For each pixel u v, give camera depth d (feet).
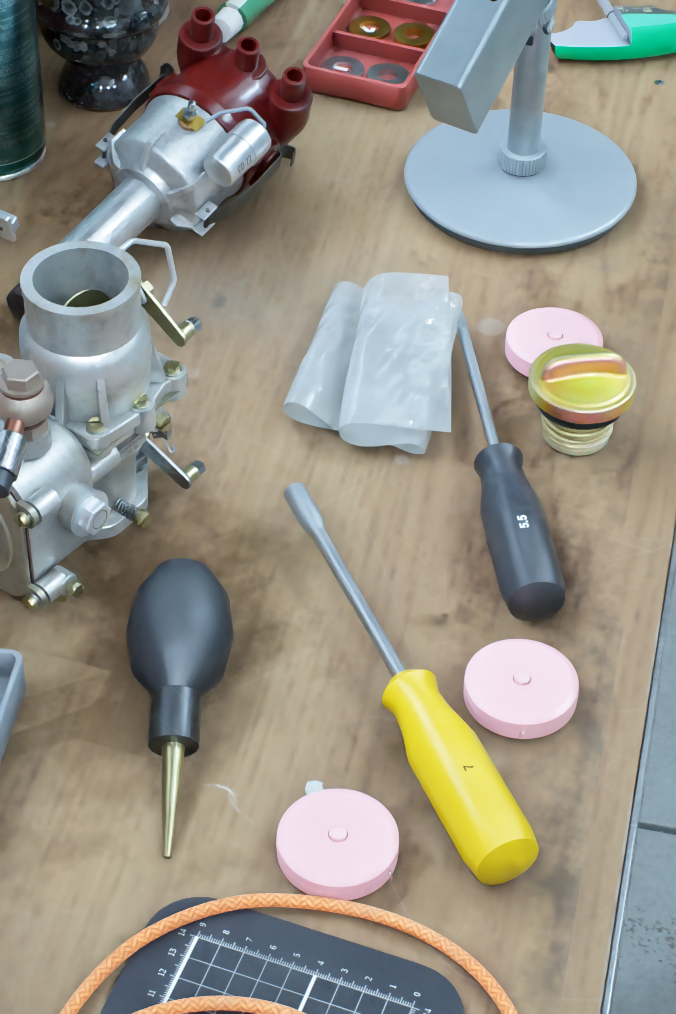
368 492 3.411
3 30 3.775
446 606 3.236
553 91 4.251
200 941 2.782
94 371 3.064
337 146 4.099
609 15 4.395
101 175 4.014
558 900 2.854
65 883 2.856
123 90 4.154
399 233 3.905
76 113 4.160
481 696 3.050
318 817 2.888
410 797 2.973
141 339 3.102
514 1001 2.740
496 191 3.922
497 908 2.842
